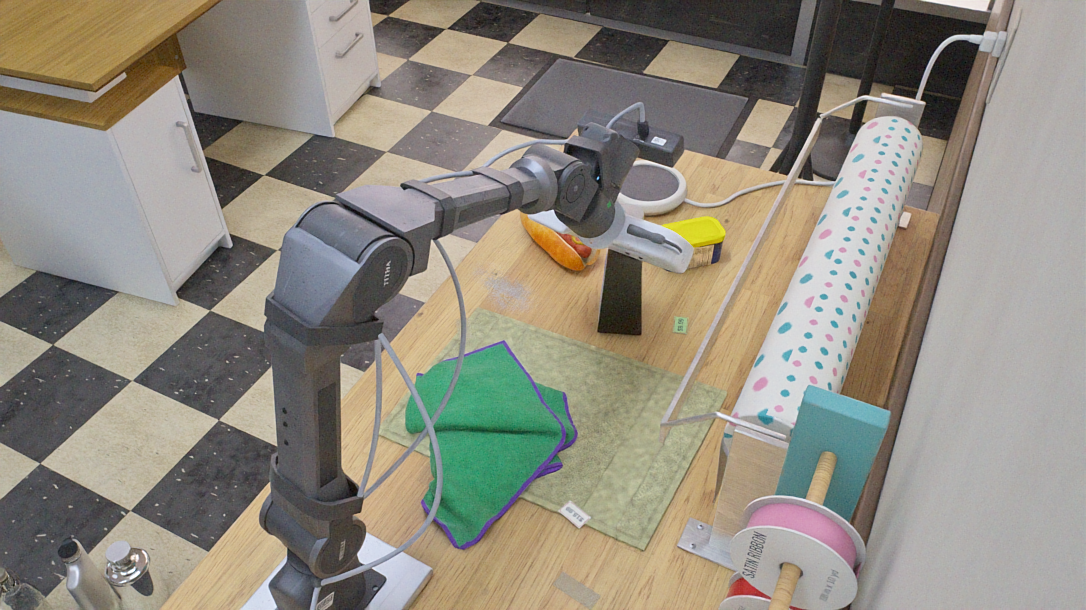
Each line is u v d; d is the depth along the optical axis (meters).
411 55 3.678
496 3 4.021
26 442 2.232
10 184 2.466
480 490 1.005
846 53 3.422
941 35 3.218
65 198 2.421
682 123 3.229
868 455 0.641
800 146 2.226
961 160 1.222
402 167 3.082
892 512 0.666
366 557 0.944
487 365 1.146
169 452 2.198
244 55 3.115
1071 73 0.497
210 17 3.055
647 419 1.082
